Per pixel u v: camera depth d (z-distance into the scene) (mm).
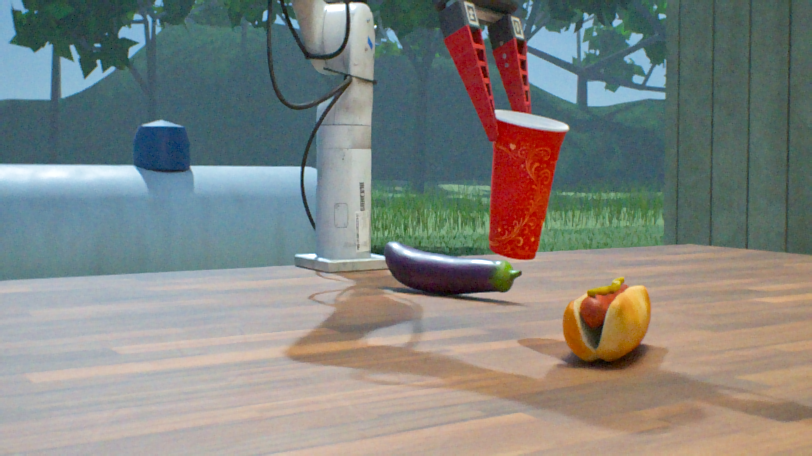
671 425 639
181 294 1267
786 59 4148
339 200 1568
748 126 4322
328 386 744
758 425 640
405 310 1141
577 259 1796
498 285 1209
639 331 838
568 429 627
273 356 859
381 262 1583
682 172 4639
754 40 4284
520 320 1073
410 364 829
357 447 583
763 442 601
